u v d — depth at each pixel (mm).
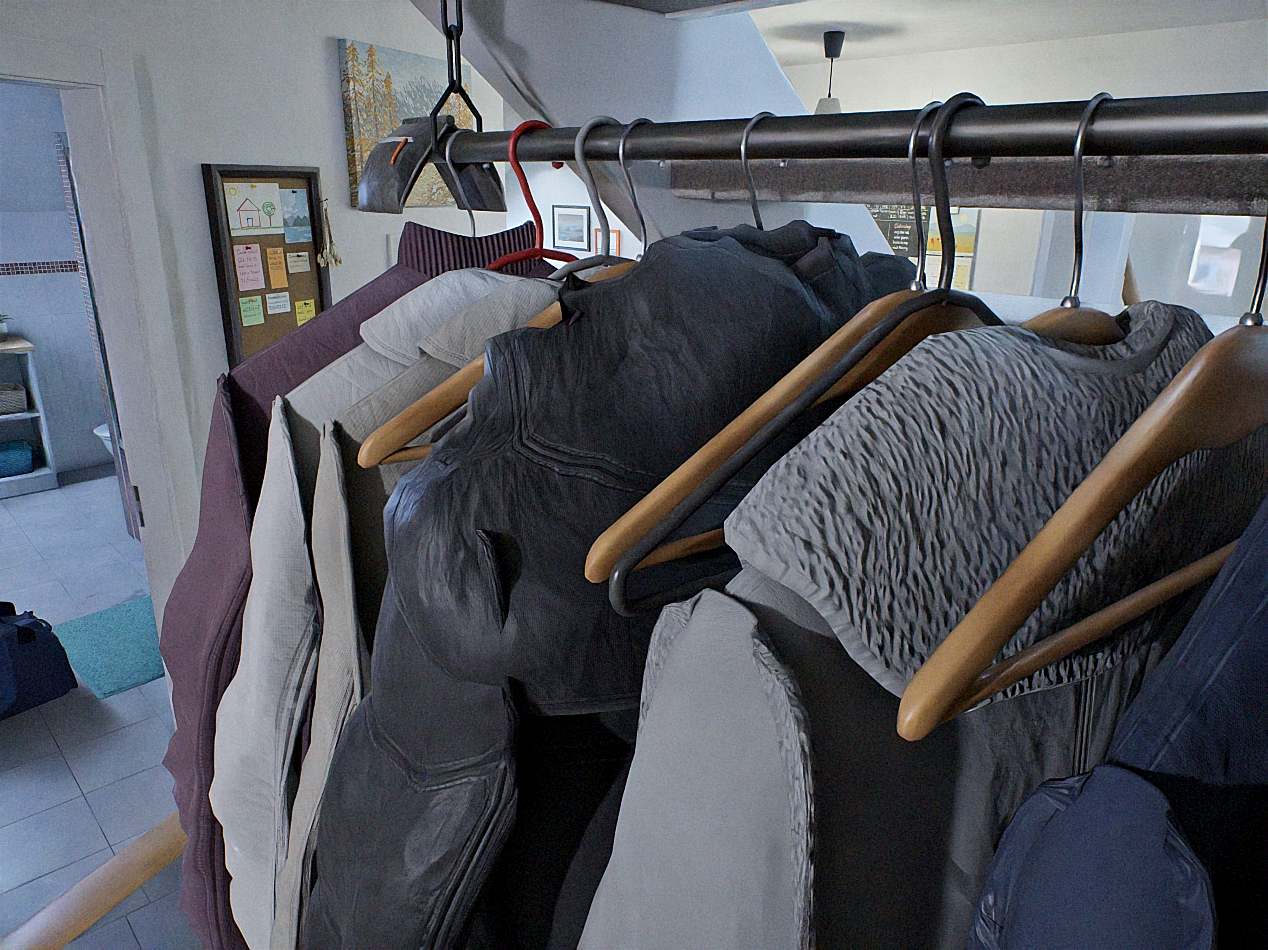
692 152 577
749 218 1097
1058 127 410
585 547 460
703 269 499
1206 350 364
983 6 3146
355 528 621
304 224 2545
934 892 414
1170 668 269
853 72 4548
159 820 2586
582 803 529
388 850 479
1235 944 293
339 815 526
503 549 456
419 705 481
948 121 443
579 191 6269
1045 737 447
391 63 2762
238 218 2329
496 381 498
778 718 322
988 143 436
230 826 727
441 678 466
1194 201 627
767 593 341
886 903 402
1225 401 374
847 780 373
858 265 580
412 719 487
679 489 426
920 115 452
